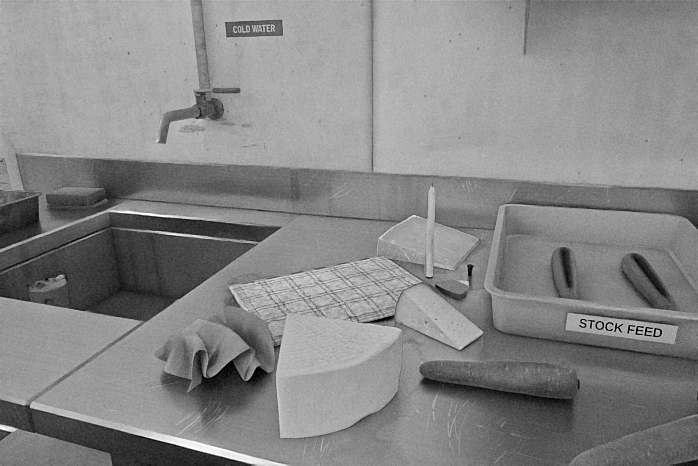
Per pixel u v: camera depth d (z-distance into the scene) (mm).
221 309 712
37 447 1393
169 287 1201
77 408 516
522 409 502
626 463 408
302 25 1021
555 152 944
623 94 881
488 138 975
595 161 928
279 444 463
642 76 864
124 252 1212
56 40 1219
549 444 457
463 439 465
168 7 1101
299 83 1060
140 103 1199
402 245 863
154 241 1172
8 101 1325
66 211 1184
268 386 544
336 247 932
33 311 716
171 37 1121
